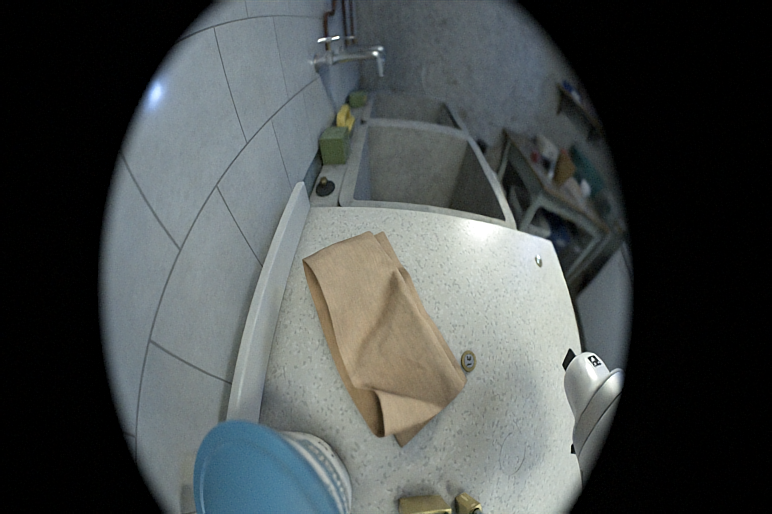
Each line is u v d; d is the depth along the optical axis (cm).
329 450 16.4
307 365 22.5
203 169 12.9
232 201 18.5
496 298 24.7
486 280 26.1
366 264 24.4
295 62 24.8
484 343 22.1
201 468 7.5
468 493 14.3
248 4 8.4
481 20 43.9
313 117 38.6
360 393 19.7
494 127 94.2
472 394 19.6
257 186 23.2
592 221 56.4
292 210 27.7
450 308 24.7
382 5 53.3
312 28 26.2
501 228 30.8
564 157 50.2
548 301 23.4
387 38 69.3
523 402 17.7
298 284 27.6
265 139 22.8
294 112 29.5
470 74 73.6
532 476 12.7
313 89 35.4
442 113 78.9
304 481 8.2
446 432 18.1
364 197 60.0
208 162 13.4
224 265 18.3
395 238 30.3
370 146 66.2
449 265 27.6
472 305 24.6
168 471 6.4
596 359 7.2
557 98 51.5
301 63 27.0
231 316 19.9
